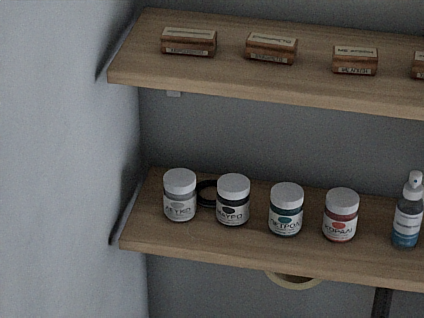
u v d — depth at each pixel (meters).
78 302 1.042
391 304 1.325
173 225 1.155
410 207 1.077
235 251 1.115
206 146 1.223
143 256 1.353
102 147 1.060
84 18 0.931
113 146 1.108
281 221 1.120
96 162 1.044
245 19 1.086
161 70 0.984
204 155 1.233
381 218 1.170
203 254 1.116
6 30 0.734
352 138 1.167
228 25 1.073
